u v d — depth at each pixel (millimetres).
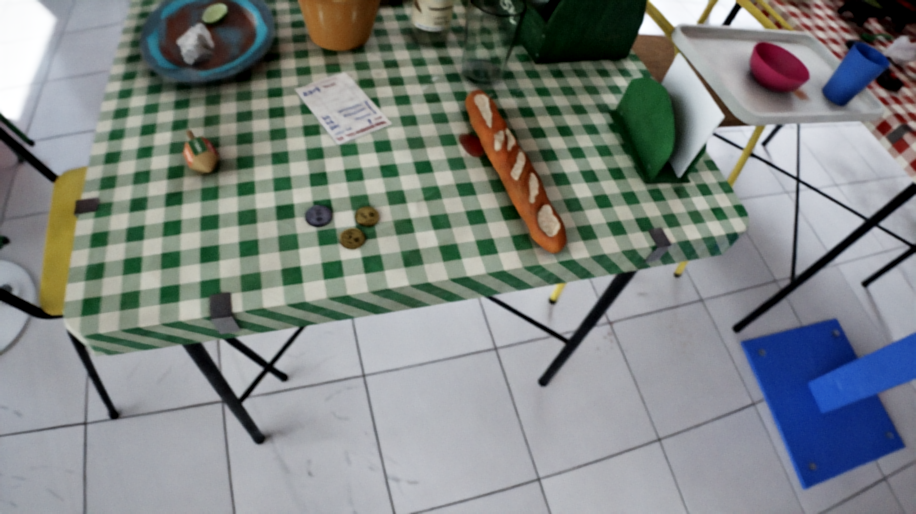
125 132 547
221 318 440
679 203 581
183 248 473
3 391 1037
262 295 457
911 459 1188
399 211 525
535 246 521
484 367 1225
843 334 1379
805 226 1634
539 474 1098
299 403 1127
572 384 1224
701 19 1074
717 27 779
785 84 682
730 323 1372
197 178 521
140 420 1056
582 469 1112
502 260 507
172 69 590
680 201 583
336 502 1021
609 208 562
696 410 1217
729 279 1459
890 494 1128
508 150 554
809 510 1092
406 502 1038
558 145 608
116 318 426
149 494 975
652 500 1084
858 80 683
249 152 548
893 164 1947
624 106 632
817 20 967
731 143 1443
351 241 497
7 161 1402
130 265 457
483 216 534
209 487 1003
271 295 458
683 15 2363
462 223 526
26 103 1548
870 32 990
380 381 1178
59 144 1460
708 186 604
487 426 1147
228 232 489
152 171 520
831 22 976
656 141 571
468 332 1272
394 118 601
